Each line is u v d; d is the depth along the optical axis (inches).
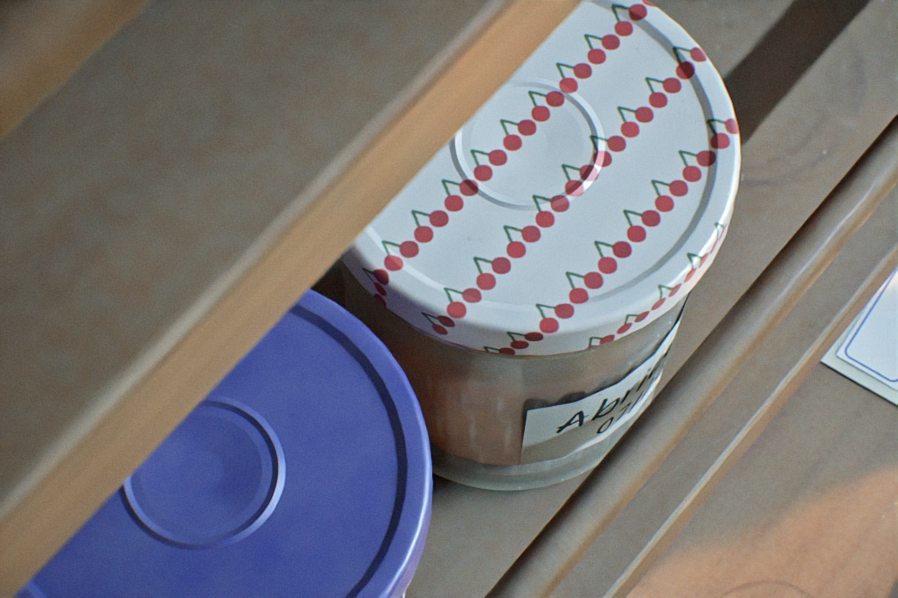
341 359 17.13
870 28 23.05
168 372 8.34
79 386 8.13
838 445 33.86
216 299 8.34
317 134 8.62
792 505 33.42
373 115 8.67
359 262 17.52
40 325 8.23
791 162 22.32
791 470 33.66
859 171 20.06
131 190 8.49
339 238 8.97
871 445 33.88
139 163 8.54
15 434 8.04
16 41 6.49
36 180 8.50
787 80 22.74
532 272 17.50
